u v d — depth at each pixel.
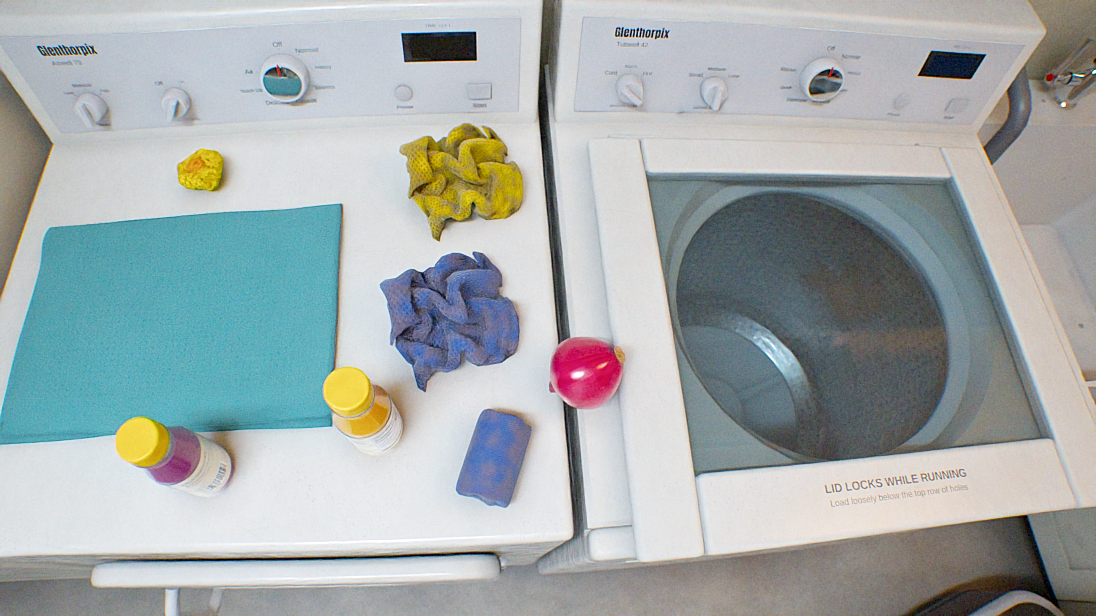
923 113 0.855
